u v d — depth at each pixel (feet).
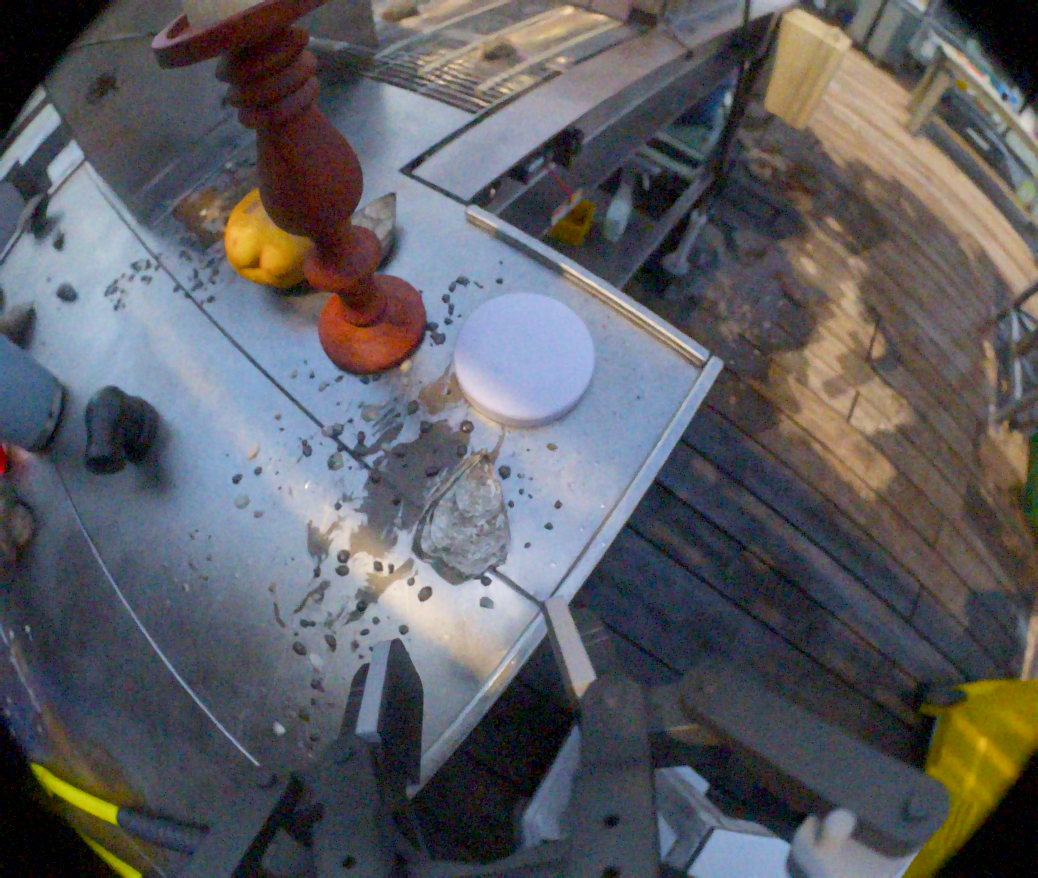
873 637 3.555
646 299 4.606
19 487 0.793
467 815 2.994
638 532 3.866
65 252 1.075
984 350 4.890
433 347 0.975
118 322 0.975
